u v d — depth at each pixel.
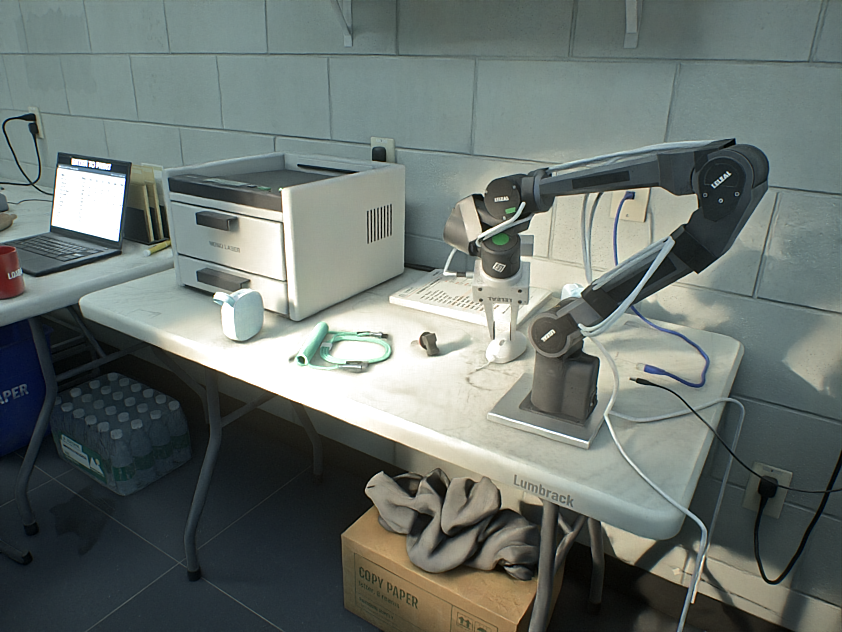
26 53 2.201
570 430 0.824
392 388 0.948
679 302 1.213
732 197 0.620
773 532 1.254
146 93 1.902
